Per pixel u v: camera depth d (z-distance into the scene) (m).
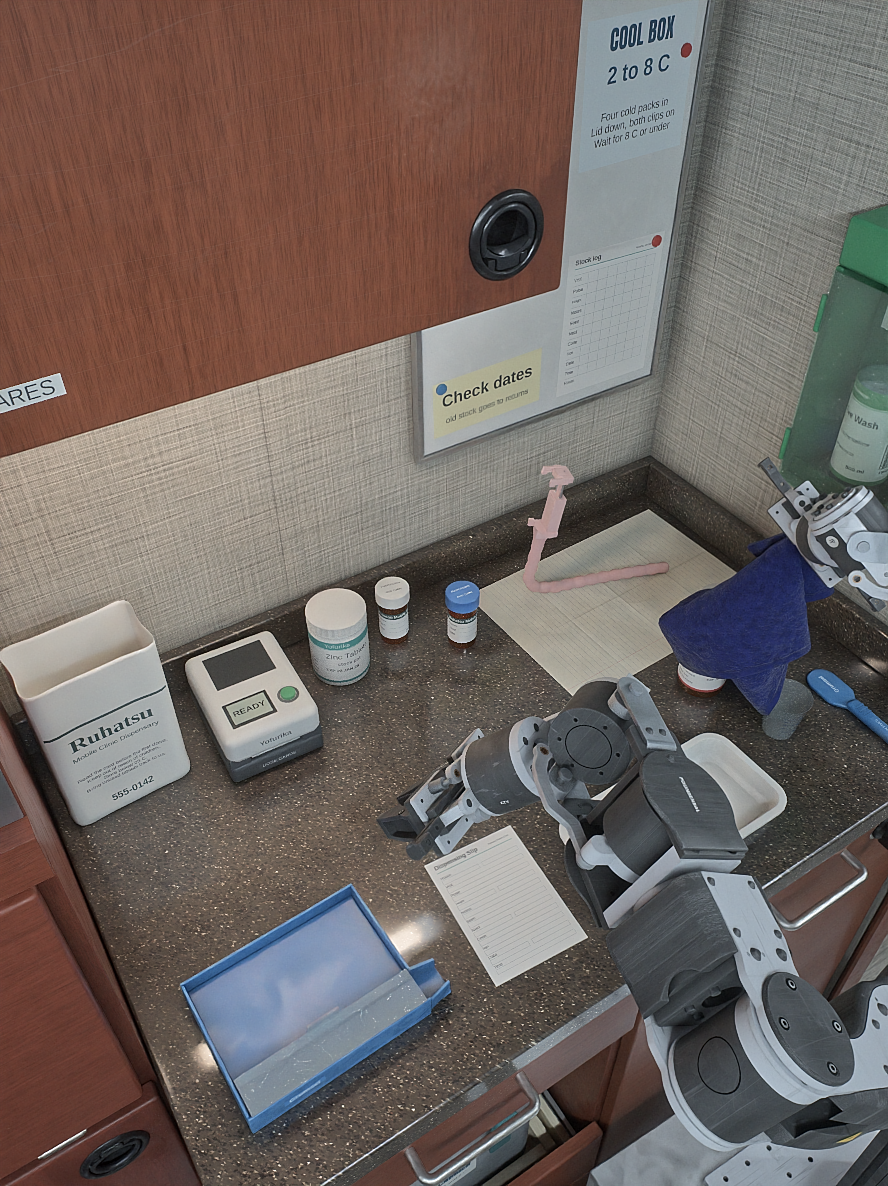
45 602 1.052
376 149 0.608
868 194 1.022
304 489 1.158
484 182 0.665
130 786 1.073
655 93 1.089
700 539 1.426
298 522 1.181
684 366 1.354
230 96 0.543
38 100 0.493
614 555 1.399
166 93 0.524
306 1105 0.855
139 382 0.611
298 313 0.645
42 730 0.956
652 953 0.538
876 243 0.934
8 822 0.625
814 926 1.301
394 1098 0.859
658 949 0.535
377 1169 0.909
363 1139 0.835
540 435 1.329
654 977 0.535
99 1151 0.887
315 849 1.045
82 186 0.528
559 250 0.735
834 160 1.041
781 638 1.046
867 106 0.988
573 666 1.239
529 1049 0.894
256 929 0.977
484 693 1.207
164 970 0.946
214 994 0.913
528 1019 0.910
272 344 0.647
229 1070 0.863
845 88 1.001
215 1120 0.846
